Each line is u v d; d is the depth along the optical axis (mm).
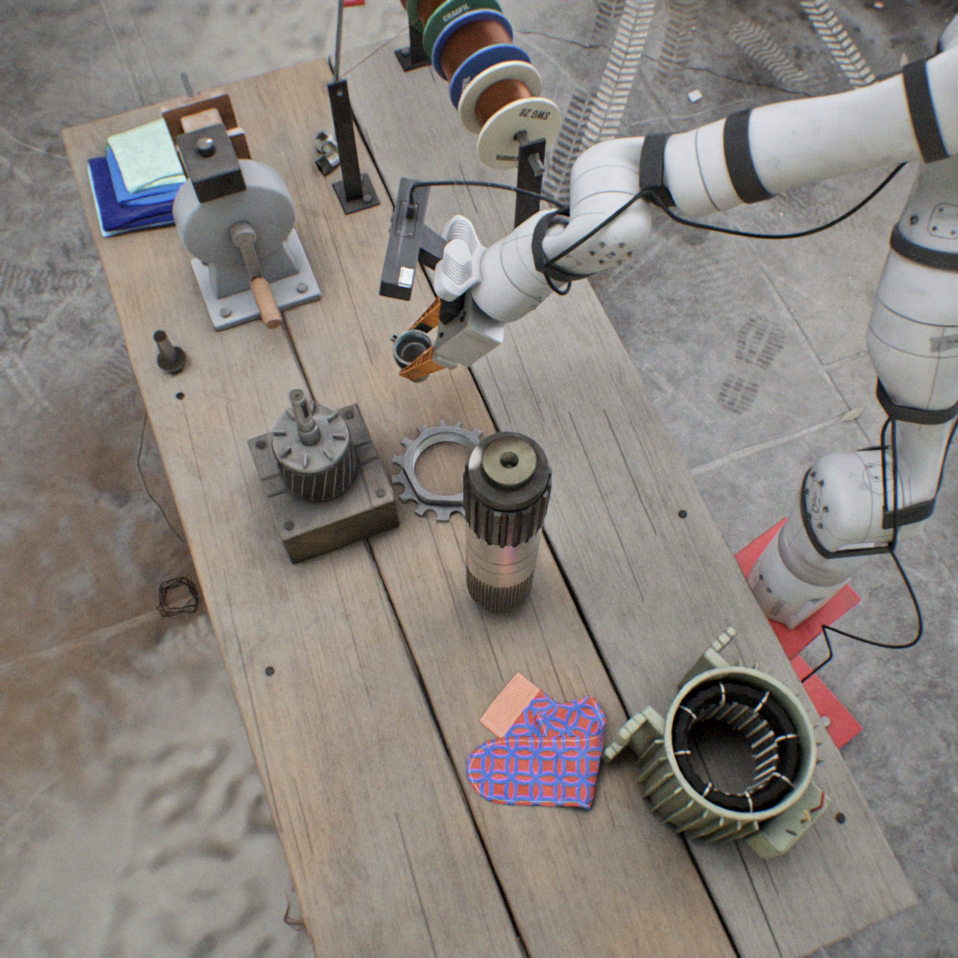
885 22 2609
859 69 2543
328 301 1321
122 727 1868
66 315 2222
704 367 2192
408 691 1118
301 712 1108
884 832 1813
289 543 1119
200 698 1890
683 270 2292
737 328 2233
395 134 1434
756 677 982
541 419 1256
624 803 1074
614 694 1121
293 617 1150
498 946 1017
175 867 1773
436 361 1088
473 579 1059
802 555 1099
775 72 2536
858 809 1075
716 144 826
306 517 1115
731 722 1066
